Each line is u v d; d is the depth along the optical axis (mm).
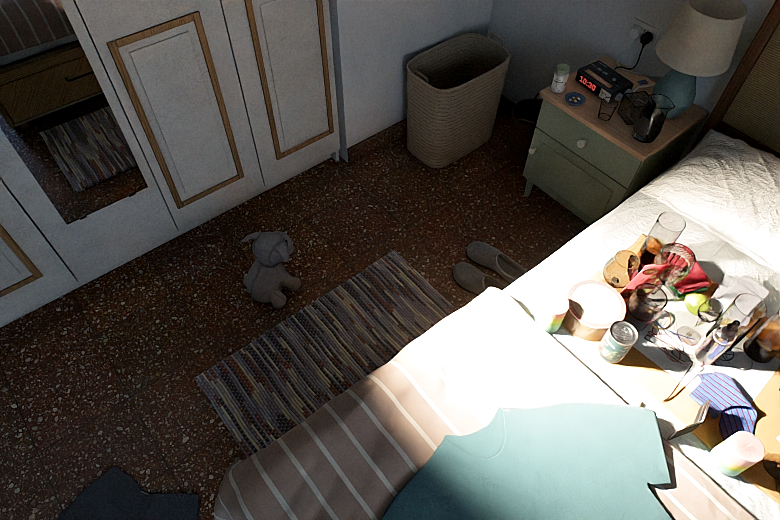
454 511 1167
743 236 1560
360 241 2319
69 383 1920
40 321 2068
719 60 1708
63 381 1924
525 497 1186
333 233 2344
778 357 1429
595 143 1978
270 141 2236
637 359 1420
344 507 1180
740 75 1792
